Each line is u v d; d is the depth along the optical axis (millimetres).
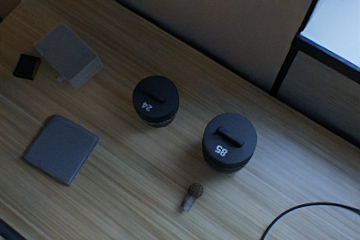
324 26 492
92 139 621
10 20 710
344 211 584
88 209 597
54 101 656
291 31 501
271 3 479
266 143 621
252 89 652
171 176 609
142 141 629
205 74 663
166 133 632
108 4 714
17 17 711
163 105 577
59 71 633
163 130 634
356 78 486
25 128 642
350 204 587
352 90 525
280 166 609
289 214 585
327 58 488
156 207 594
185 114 641
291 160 611
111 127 638
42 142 622
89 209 597
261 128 630
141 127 636
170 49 681
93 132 636
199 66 668
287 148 618
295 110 638
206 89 654
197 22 629
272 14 496
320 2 470
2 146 633
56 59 678
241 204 592
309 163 609
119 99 653
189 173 610
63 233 586
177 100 580
